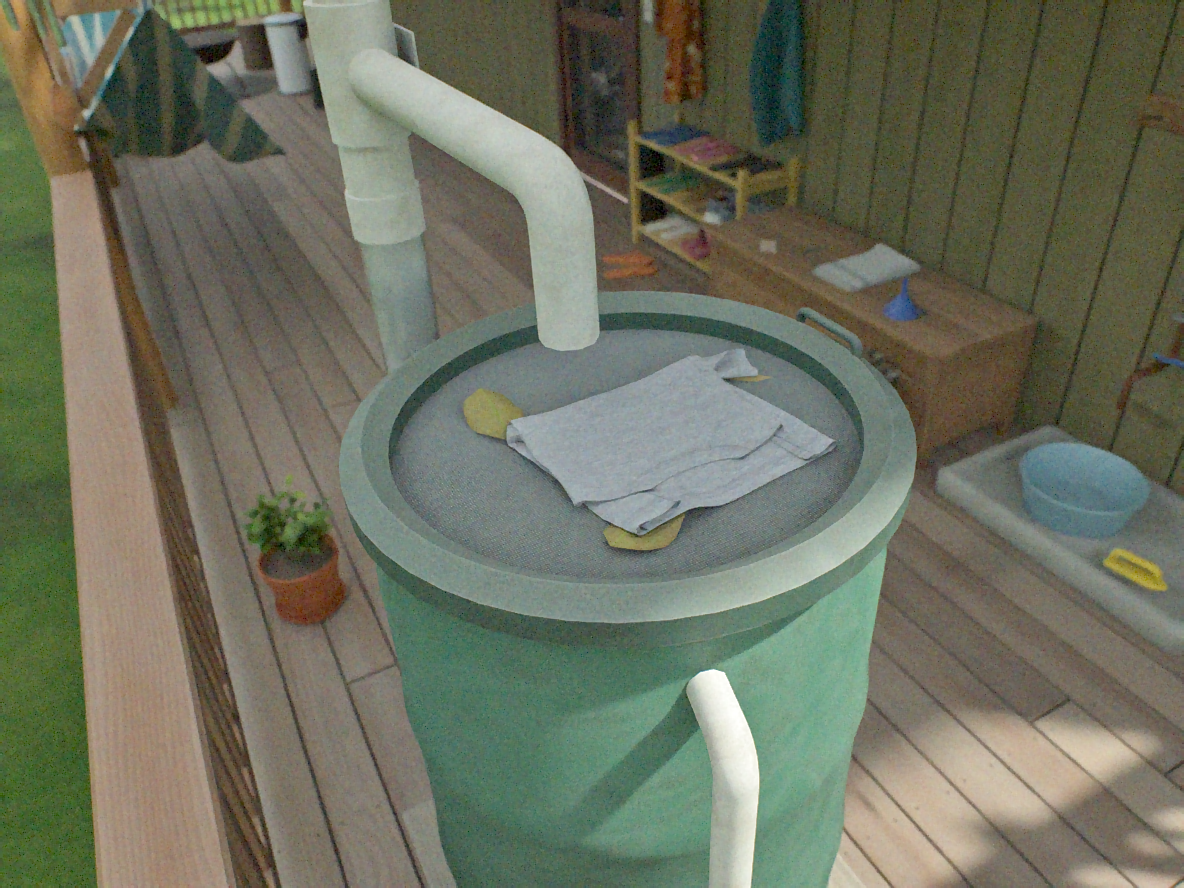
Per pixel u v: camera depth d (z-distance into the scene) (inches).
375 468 35.24
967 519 109.92
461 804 40.05
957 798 79.36
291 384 145.32
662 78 179.84
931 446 117.83
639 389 40.56
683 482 35.58
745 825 30.19
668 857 36.66
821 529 30.67
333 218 208.39
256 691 93.31
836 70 136.48
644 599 28.59
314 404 139.85
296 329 161.46
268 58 343.13
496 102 261.83
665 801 34.58
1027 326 113.49
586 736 32.52
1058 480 113.17
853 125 136.82
